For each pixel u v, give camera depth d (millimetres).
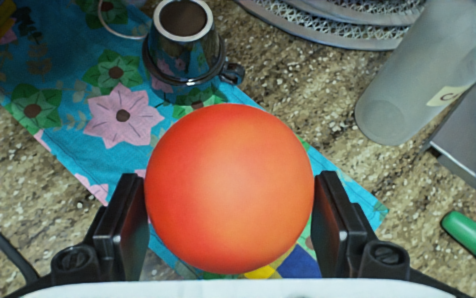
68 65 395
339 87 414
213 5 443
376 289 80
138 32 418
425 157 390
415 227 361
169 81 355
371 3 464
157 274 326
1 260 320
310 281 82
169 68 347
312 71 419
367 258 109
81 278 104
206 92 376
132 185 143
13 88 380
